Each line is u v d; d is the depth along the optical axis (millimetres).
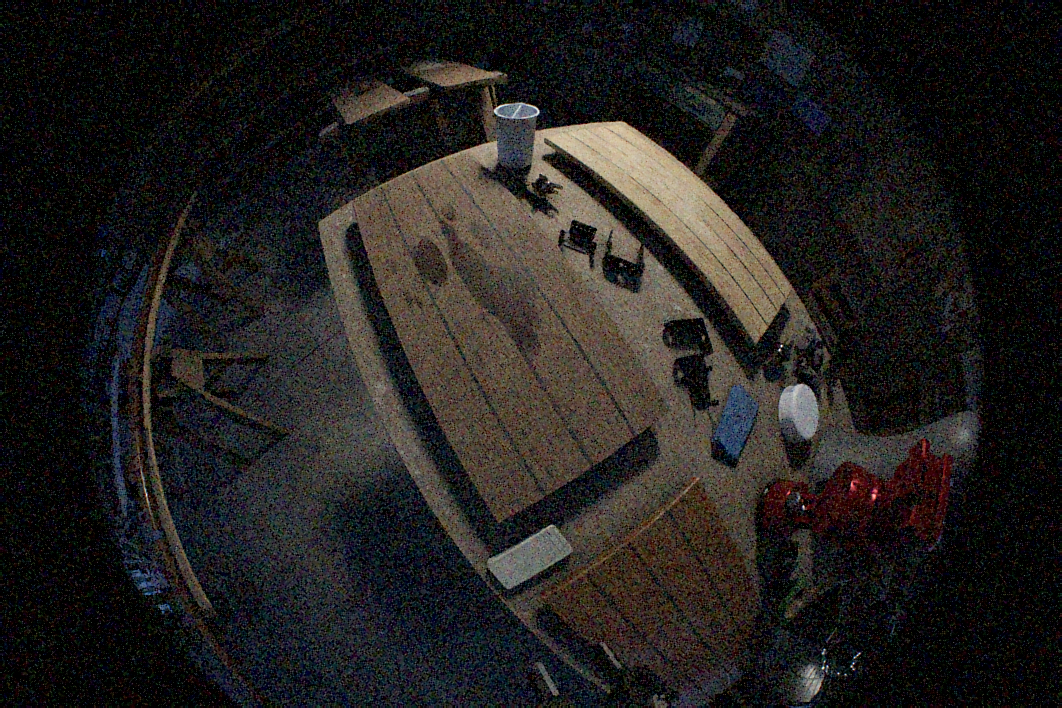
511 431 276
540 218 397
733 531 291
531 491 262
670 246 373
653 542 253
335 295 342
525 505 258
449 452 302
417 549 878
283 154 1396
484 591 851
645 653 206
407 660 692
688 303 376
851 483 134
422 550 879
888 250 476
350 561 824
